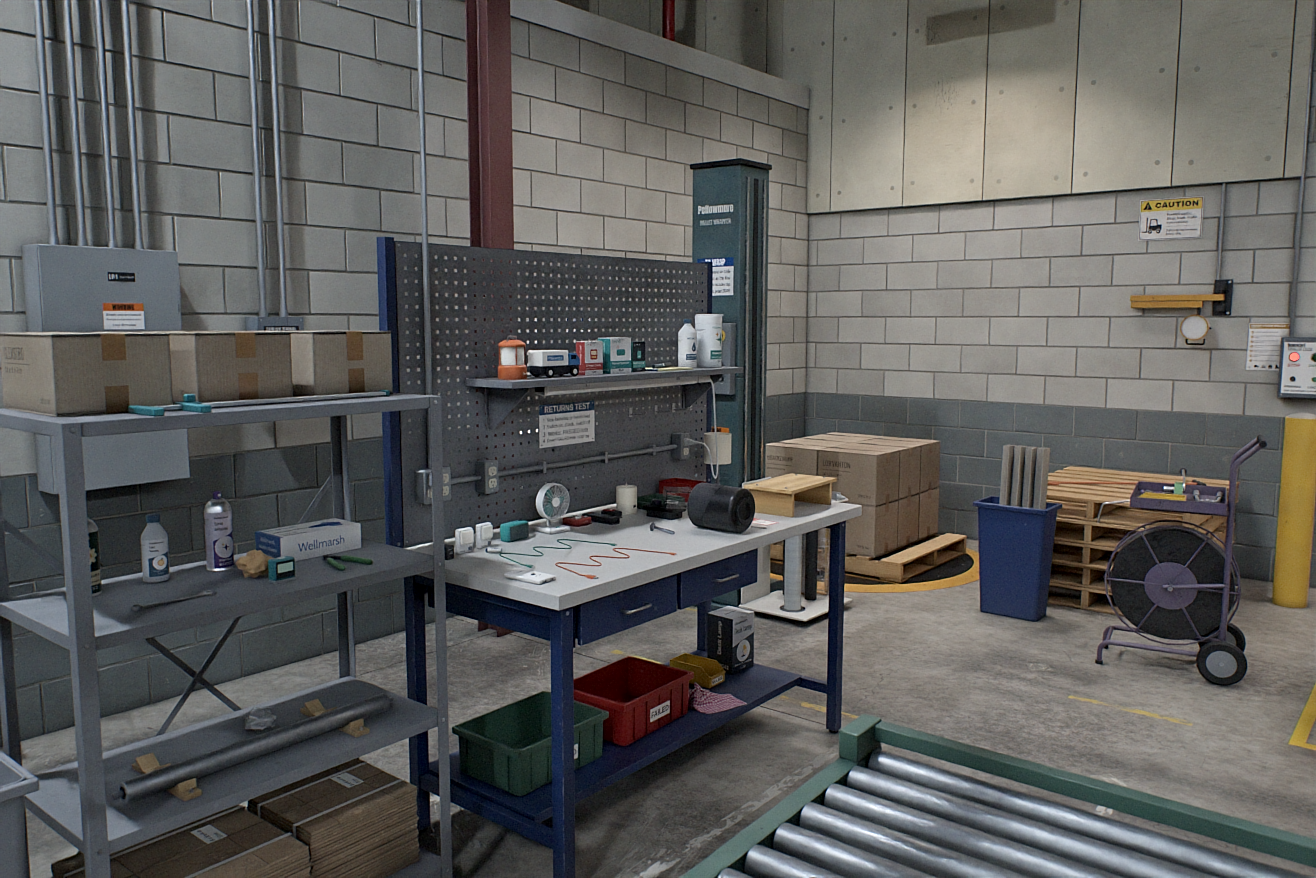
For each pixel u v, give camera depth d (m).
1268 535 6.205
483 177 4.989
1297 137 5.900
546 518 3.355
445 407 3.157
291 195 4.553
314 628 4.809
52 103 3.775
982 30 6.998
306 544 2.651
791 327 7.948
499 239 4.931
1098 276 6.696
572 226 5.965
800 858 1.488
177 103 4.131
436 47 5.112
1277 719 4.076
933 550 6.447
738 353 5.376
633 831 3.178
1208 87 6.165
